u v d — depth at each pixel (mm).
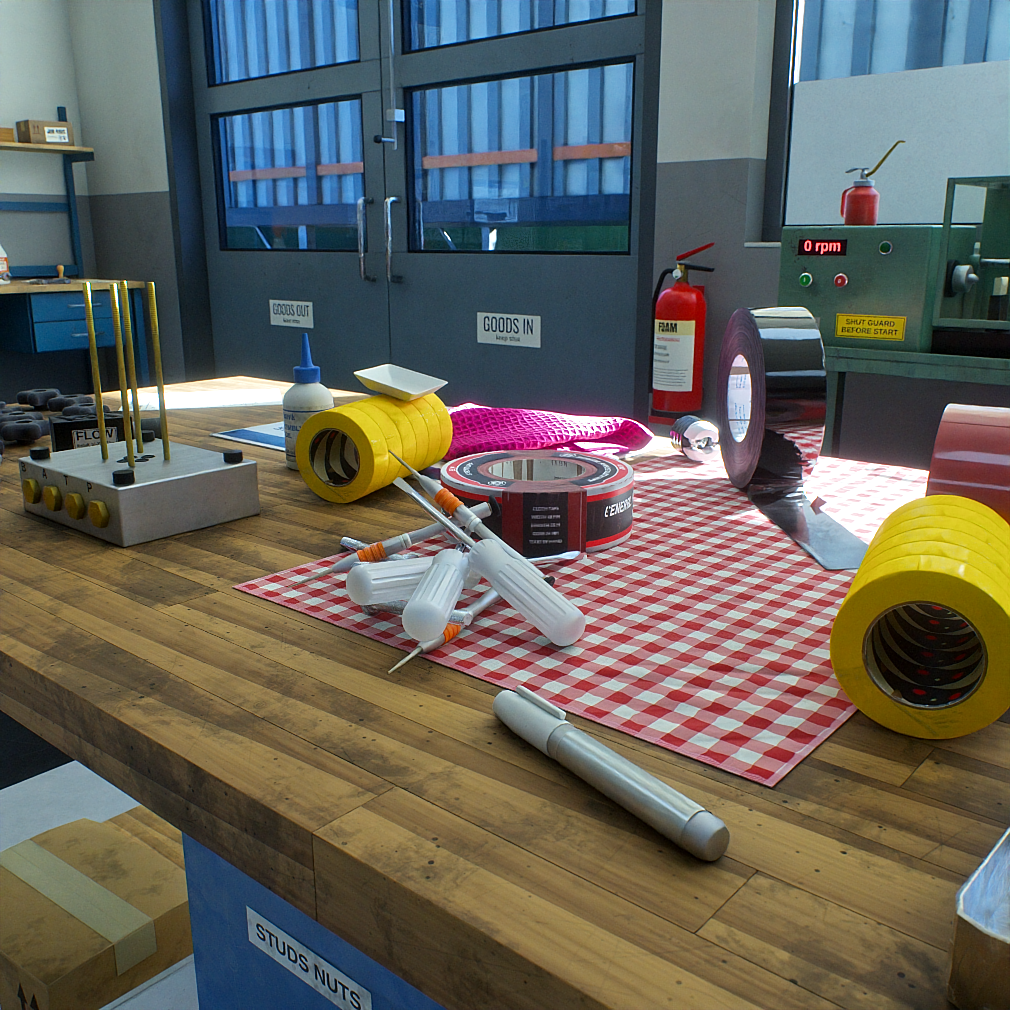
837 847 368
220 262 4687
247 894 482
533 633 565
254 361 4668
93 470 770
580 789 408
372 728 459
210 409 1315
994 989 280
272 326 4526
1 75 4688
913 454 2635
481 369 3749
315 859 380
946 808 393
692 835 357
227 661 532
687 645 549
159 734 454
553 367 3524
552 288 3458
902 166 2629
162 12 4396
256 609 606
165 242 4721
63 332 4528
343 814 390
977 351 2080
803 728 456
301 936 457
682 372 2865
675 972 306
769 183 2847
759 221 2871
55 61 4862
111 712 475
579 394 3474
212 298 4787
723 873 354
